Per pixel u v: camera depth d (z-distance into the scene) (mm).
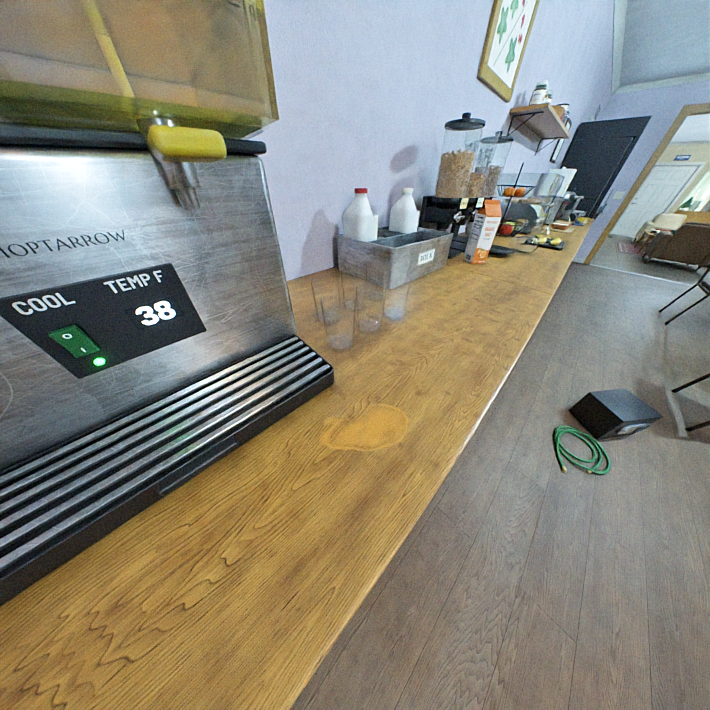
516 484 974
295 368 362
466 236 1318
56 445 218
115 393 243
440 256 748
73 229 168
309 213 639
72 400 217
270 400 271
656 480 963
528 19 872
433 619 654
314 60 462
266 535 188
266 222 277
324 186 629
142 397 267
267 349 355
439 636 625
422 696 541
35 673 125
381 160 723
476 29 725
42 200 151
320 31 443
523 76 1081
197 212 222
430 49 642
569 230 1599
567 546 788
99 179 166
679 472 987
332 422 285
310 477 230
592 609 656
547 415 1274
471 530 841
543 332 2013
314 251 715
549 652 592
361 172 692
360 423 283
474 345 419
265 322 348
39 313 174
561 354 1746
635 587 691
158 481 194
